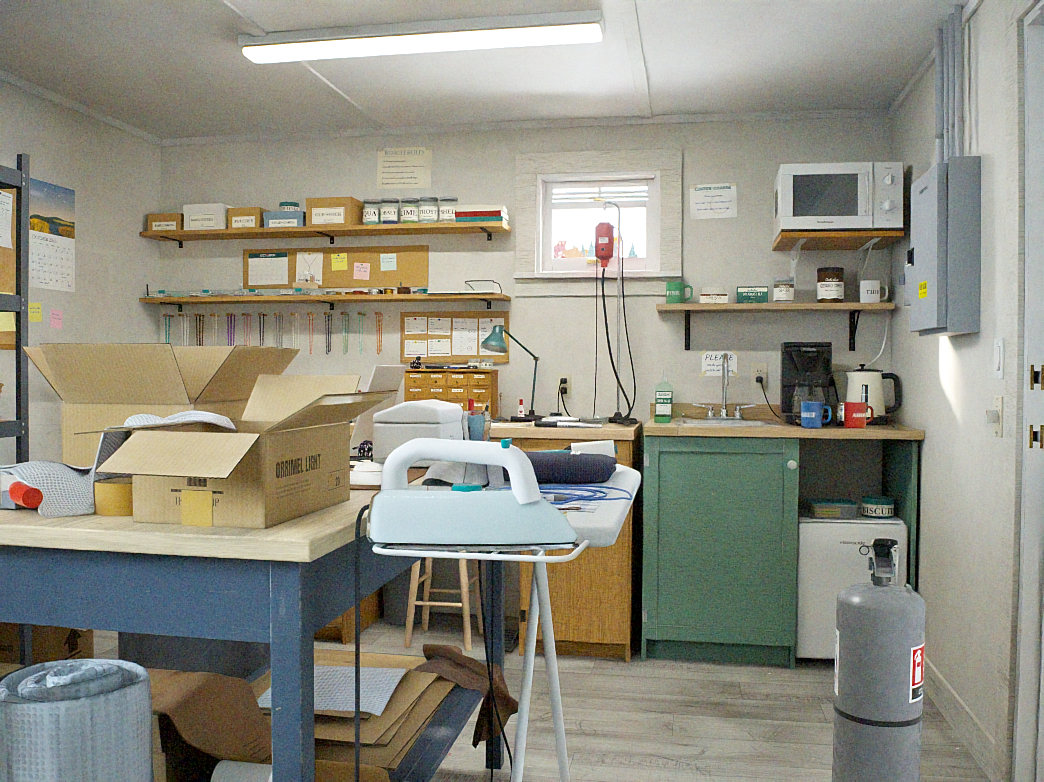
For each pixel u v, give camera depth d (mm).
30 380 3600
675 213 4033
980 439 2678
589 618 3543
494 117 4097
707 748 2720
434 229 4102
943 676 3016
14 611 1312
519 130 4169
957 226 2693
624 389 4104
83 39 3086
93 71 3428
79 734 1403
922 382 3365
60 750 1392
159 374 1589
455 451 1260
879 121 3889
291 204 4221
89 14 2864
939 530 3108
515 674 3393
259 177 4399
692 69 3412
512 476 1247
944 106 2887
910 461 3395
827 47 3151
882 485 3884
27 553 1306
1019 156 2318
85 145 3915
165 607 1268
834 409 3927
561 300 4148
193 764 1794
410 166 4263
